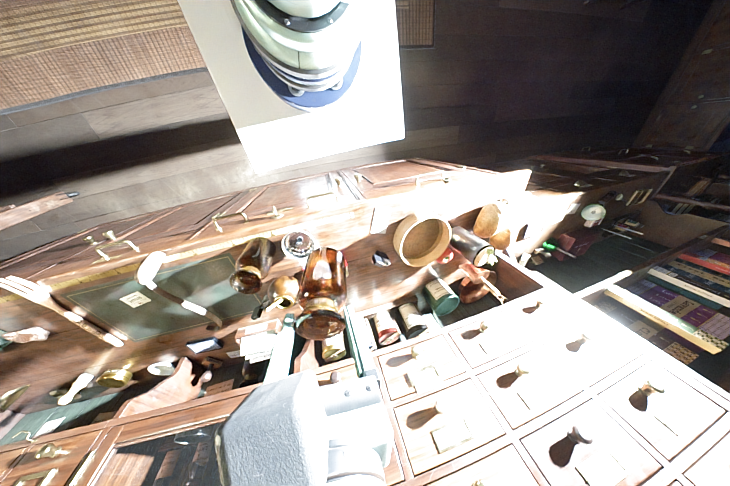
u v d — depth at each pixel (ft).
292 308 1.843
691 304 1.666
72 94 2.238
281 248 1.452
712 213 3.311
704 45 3.906
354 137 1.148
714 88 3.958
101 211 3.112
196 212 2.458
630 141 5.636
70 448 1.002
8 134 2.230
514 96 3.918
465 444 0.897
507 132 4.373
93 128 2.505
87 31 1.987
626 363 1.052
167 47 2.291
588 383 1.010
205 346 1.791
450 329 1.493
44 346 1.348
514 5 2.980
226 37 0.760
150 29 2.151
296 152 1.112
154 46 2.248
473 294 2.448
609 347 1.149
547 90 4.008
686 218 2.490
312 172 3.824
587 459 0.760
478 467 0.816
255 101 0.922
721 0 3.562
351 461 0.237
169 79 2.485
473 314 2.313
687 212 3.218
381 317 2.054
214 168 3.298
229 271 1.439
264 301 1.581
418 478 0.817
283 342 0.533
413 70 3.237
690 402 0.833
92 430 1.089
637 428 0.806
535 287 1.789
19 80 2.005
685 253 1.974
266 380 0.412
